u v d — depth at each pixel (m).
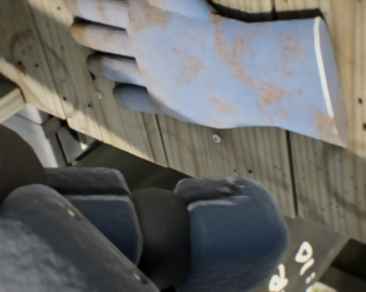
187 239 0.102
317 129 0.438
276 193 0.523
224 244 0.102
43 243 0.066
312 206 0.505
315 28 0.397
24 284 0.064
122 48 0.522
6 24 0.645
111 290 0.067
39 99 0.684
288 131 0.483
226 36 0.441
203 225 0.102
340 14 0.394
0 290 0.064
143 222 0.101
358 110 0.425
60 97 0.655
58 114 0.676
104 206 0.098
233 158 0.534
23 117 1.245
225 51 0.446
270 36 0.420
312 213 0.509
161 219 0.101
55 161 1.268
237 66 0.447
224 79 0.460
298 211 0.519
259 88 0.447
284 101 0.440
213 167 0.557
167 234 0.100
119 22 0.507
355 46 0.400
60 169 0.101
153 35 0.484
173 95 0.507
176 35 0.467
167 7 0.463
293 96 0.432
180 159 0.581
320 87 0.415
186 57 0.472
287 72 0.424
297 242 0.920
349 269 1.344
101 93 0.604
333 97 0.419
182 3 0.452
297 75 0.421
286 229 0.108
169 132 0.570
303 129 0.447
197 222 0.102
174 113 0.523
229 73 0.454
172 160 0.590
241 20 0.447
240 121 0.479
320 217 0.506
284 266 0.904
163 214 0.101
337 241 1.003
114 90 0.568
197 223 0.102
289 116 0.445
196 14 0.450
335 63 0.414
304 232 0.929
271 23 0.419
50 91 0.661
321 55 0.403
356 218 0.481
